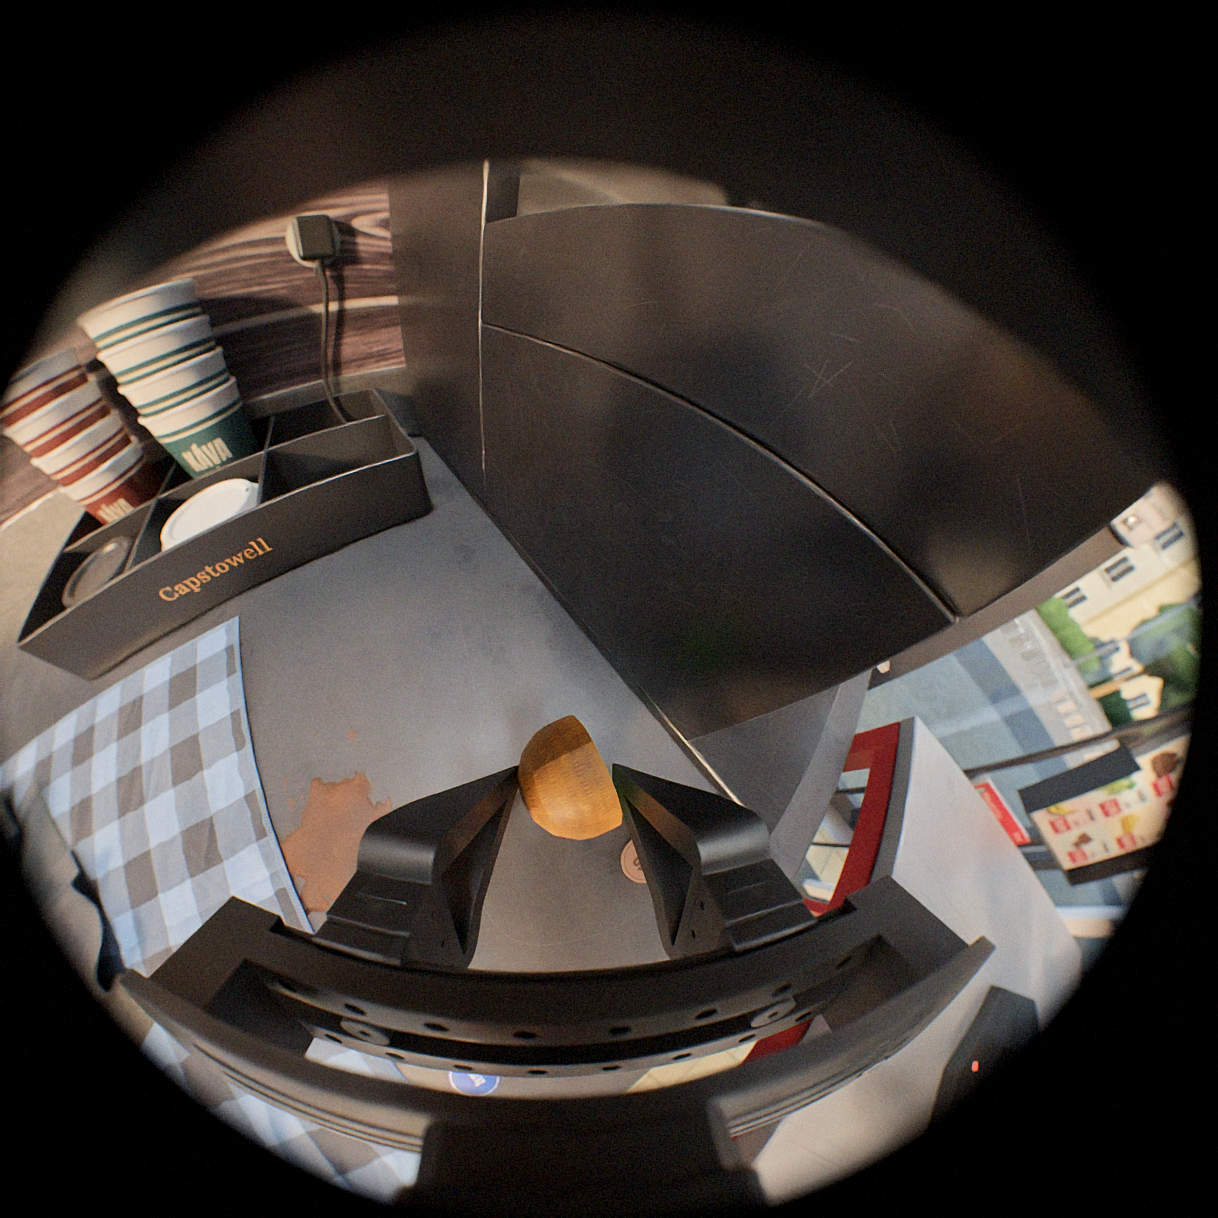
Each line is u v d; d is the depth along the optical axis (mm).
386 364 255
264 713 120
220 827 81
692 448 77
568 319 83
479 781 94
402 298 182
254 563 148
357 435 216
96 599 70
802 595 70
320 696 135
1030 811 153
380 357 245
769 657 88
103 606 75
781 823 142
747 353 52
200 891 60
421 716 144
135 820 61
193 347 90
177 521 122
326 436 197
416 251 128
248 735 110
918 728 157
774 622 81
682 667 127
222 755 99
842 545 57
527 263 79
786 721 171
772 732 164
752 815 57
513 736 149
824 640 70
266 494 147
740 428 64
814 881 733
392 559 199
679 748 161
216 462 149
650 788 87
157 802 71
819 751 174
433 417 247
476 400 164
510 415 142
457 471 259
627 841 128
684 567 101
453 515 237
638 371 76
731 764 149
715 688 115
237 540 130
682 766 155
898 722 177
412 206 103
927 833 109
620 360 79
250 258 98
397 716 141
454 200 80
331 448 207
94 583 79
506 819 100
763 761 152
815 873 782
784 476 61
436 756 134
